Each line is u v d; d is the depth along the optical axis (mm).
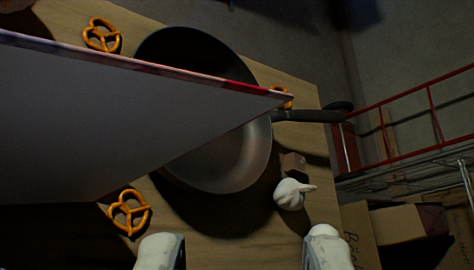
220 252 569
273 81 787
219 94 230
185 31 610
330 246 117
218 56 666
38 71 172
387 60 2786
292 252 667
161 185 539
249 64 753
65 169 321
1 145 247
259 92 238
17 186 345
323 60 2833
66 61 168
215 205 590
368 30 2941
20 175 315
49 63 167
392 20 2806
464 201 1916
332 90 2781
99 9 564
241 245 599
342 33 3114
